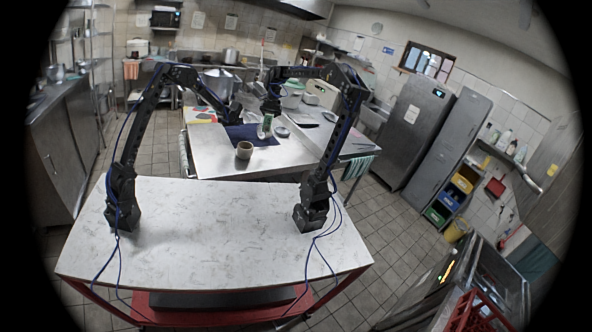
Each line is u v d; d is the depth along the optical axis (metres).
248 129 1.257
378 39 3.091
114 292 0.763
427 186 2.352
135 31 2.139
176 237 0.531
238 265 0.534
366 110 2.880
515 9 0.841
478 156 2.076
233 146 1.052
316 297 1.254
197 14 2.569
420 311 0.774
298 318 1.089
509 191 1.734
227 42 3.180
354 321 1.137
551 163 0.414
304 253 0.641
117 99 2.542
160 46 2.542
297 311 0.960
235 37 3.200
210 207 0.678
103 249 0.382
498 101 1.765
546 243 0.352
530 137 1.474
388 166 2.625
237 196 0.768
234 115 0.983
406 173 2.439
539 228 0.383
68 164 0.888
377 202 2.441
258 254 0.588
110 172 0.408
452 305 0.544
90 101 1.265
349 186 2.564
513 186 0.771
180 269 0.455
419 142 2.223
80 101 1.055
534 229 0.399
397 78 2.955
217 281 0.470
